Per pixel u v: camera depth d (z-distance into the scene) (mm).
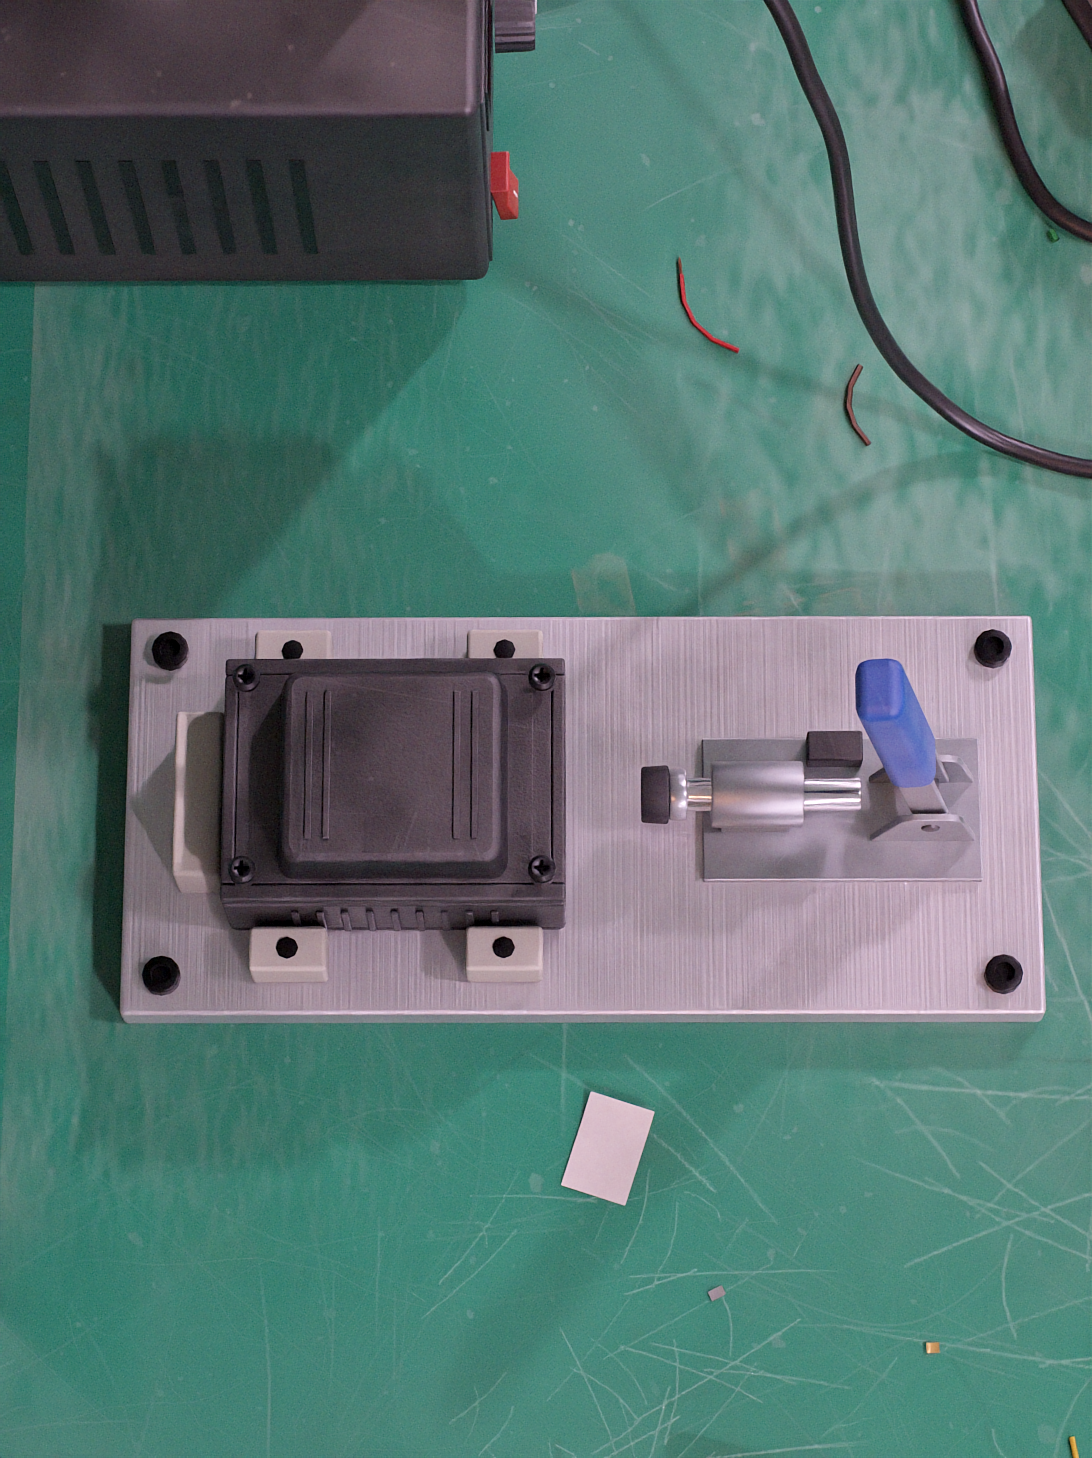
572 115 1239
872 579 1195
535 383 1214
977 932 1152
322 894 1120
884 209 1229
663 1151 1147
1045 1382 1127
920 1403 1126
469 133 1116
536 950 1136
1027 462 1202
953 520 1200
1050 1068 1153
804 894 1156
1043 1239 1139
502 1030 1158
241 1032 1159
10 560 1200
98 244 1189
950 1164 1145
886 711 1045
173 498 1205
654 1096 1152
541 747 1132
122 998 1150
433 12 1112
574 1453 1123
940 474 1204
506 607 1194
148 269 1206
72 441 1211
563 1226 1142
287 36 1110
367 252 1194
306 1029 1159
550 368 1215
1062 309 1219
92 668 1190
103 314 1222
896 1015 1147
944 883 1156
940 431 1208
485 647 1161
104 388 1215
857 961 1150
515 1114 1151
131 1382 1131
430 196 1156
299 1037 1158
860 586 1194
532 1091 1153
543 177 1233
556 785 1128
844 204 1106
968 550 1197
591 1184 1144
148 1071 1156
